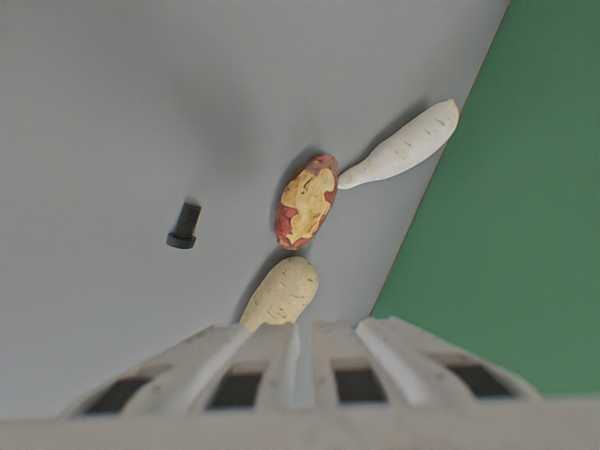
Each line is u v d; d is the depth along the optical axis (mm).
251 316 266
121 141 193
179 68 192
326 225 325
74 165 186
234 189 250
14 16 147
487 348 277
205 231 253
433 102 327
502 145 299
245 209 264
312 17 221
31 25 151
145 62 182
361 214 347
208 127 217
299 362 418
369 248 385
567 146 243
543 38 278
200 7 184
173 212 232
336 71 250
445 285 336
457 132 359
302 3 213
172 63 189
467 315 303
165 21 178
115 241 219
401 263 414
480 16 307
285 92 236
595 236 216
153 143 203
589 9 246
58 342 230
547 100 265
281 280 261
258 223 278
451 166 358
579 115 239
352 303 422
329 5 223
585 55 242
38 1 149
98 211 204
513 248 270
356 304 428
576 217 229
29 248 193
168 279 255
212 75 204
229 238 269
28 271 199
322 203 235
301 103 247
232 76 211
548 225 246
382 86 282
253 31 205
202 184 234
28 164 175
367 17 243
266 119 237
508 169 288
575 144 238
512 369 253
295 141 260
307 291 262
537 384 234
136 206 216
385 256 412
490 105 321
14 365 221
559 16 268
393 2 249
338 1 226
